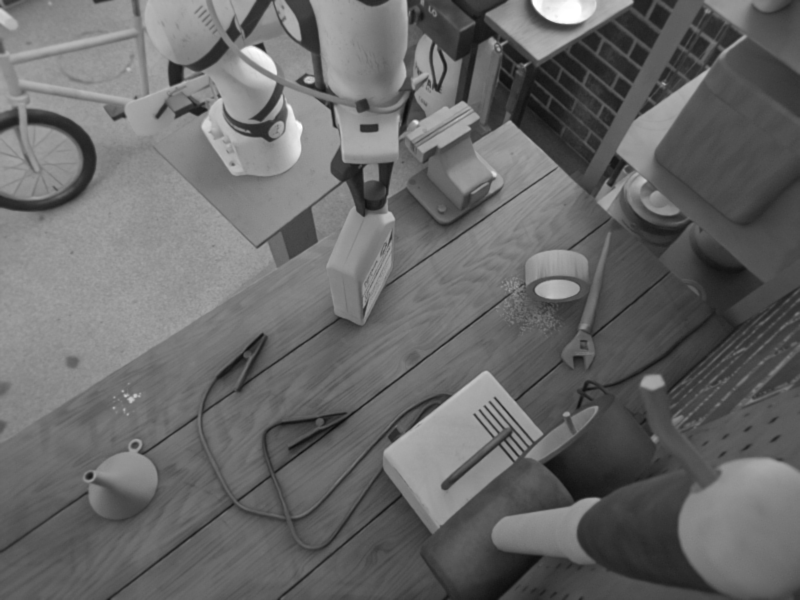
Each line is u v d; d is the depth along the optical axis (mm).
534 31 1487
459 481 784
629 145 1104
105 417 944
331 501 907
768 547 123
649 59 921
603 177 2287
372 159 634
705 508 131
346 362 1002
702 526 130
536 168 1196
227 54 919
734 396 579
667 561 145
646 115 1137
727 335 1060
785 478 130
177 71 2024
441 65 1913
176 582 851
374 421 962
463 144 1086
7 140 2217
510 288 1076
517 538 303
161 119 2074
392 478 883
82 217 2096
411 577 868
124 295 1979
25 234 2056
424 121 1072
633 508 167
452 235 1119
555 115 2305
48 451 918
